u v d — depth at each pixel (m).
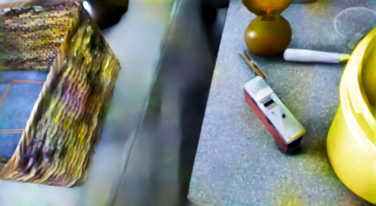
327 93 0.435
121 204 0.478
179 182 0.766
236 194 0.400
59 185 0.417
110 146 0.486
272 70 0.480
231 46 0.527
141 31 0.602
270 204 0.383
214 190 0.410
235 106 0.466
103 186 0.454
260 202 0.387
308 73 0.460
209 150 0.441
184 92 0.737
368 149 0.236
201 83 0.885
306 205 0.371
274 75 0.474
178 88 0.691
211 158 0.434
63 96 0.390
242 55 0.498
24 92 0.562
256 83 0.400
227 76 0.498
